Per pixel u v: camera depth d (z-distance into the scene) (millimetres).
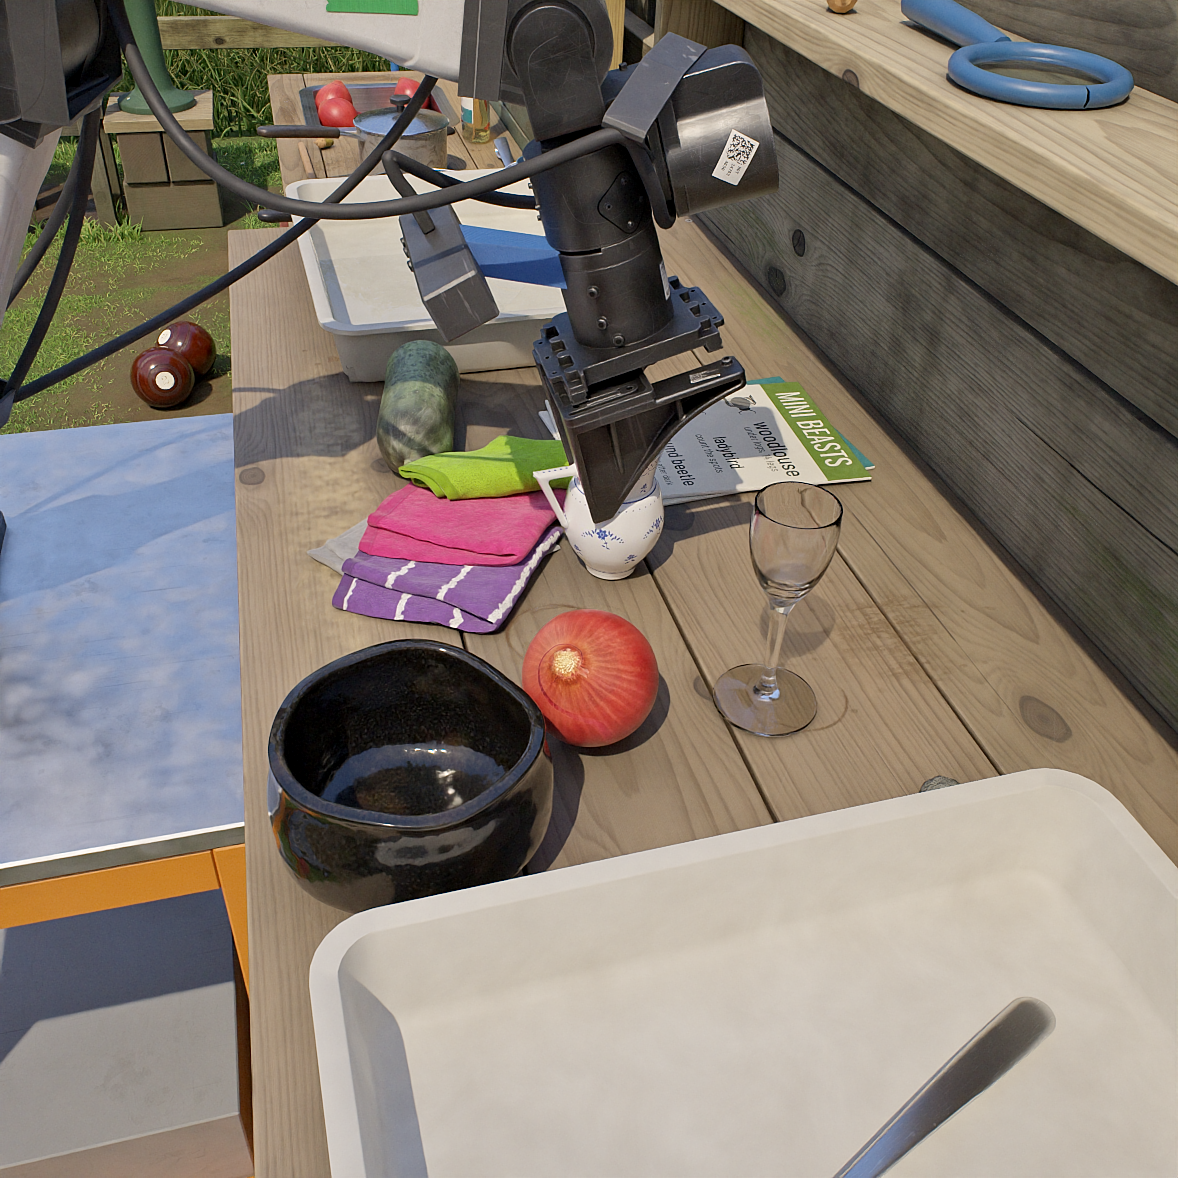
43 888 602
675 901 487
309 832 472
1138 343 621
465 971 471
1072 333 672
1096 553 675
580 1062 462
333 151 1966
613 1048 468
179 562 792
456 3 508
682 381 619
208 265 3022
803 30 700
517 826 487
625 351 611
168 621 741
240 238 1159
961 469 804
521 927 468
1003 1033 471
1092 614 686
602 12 512
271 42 3603
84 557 793
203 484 871
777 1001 487
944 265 797
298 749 530
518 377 939
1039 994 494
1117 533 655
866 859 509
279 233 1173
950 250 785
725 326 1030
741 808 577
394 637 673
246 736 605
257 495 787
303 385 916
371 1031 461
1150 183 467
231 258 1117
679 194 570
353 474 813
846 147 909
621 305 602
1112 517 658
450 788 561
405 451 778
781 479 815
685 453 840
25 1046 930
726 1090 455
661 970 497
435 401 805
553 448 791
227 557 798
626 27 1562
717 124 553
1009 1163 436
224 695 688
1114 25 609
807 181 981
